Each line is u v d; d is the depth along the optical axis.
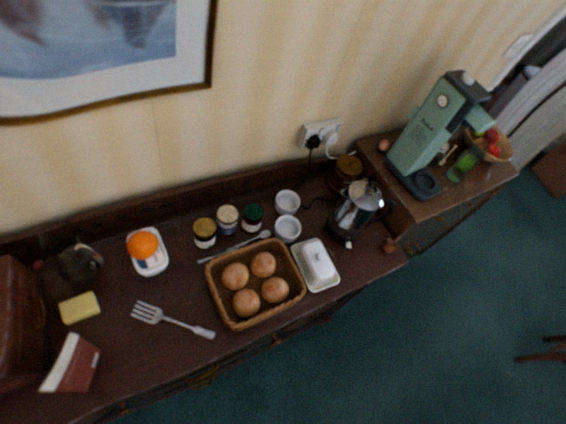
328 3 0.704
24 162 0.648
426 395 1.781
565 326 2.279
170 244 0.963
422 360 1.896
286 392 1.643
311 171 1.233
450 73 0.891
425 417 1.707
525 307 2.288
